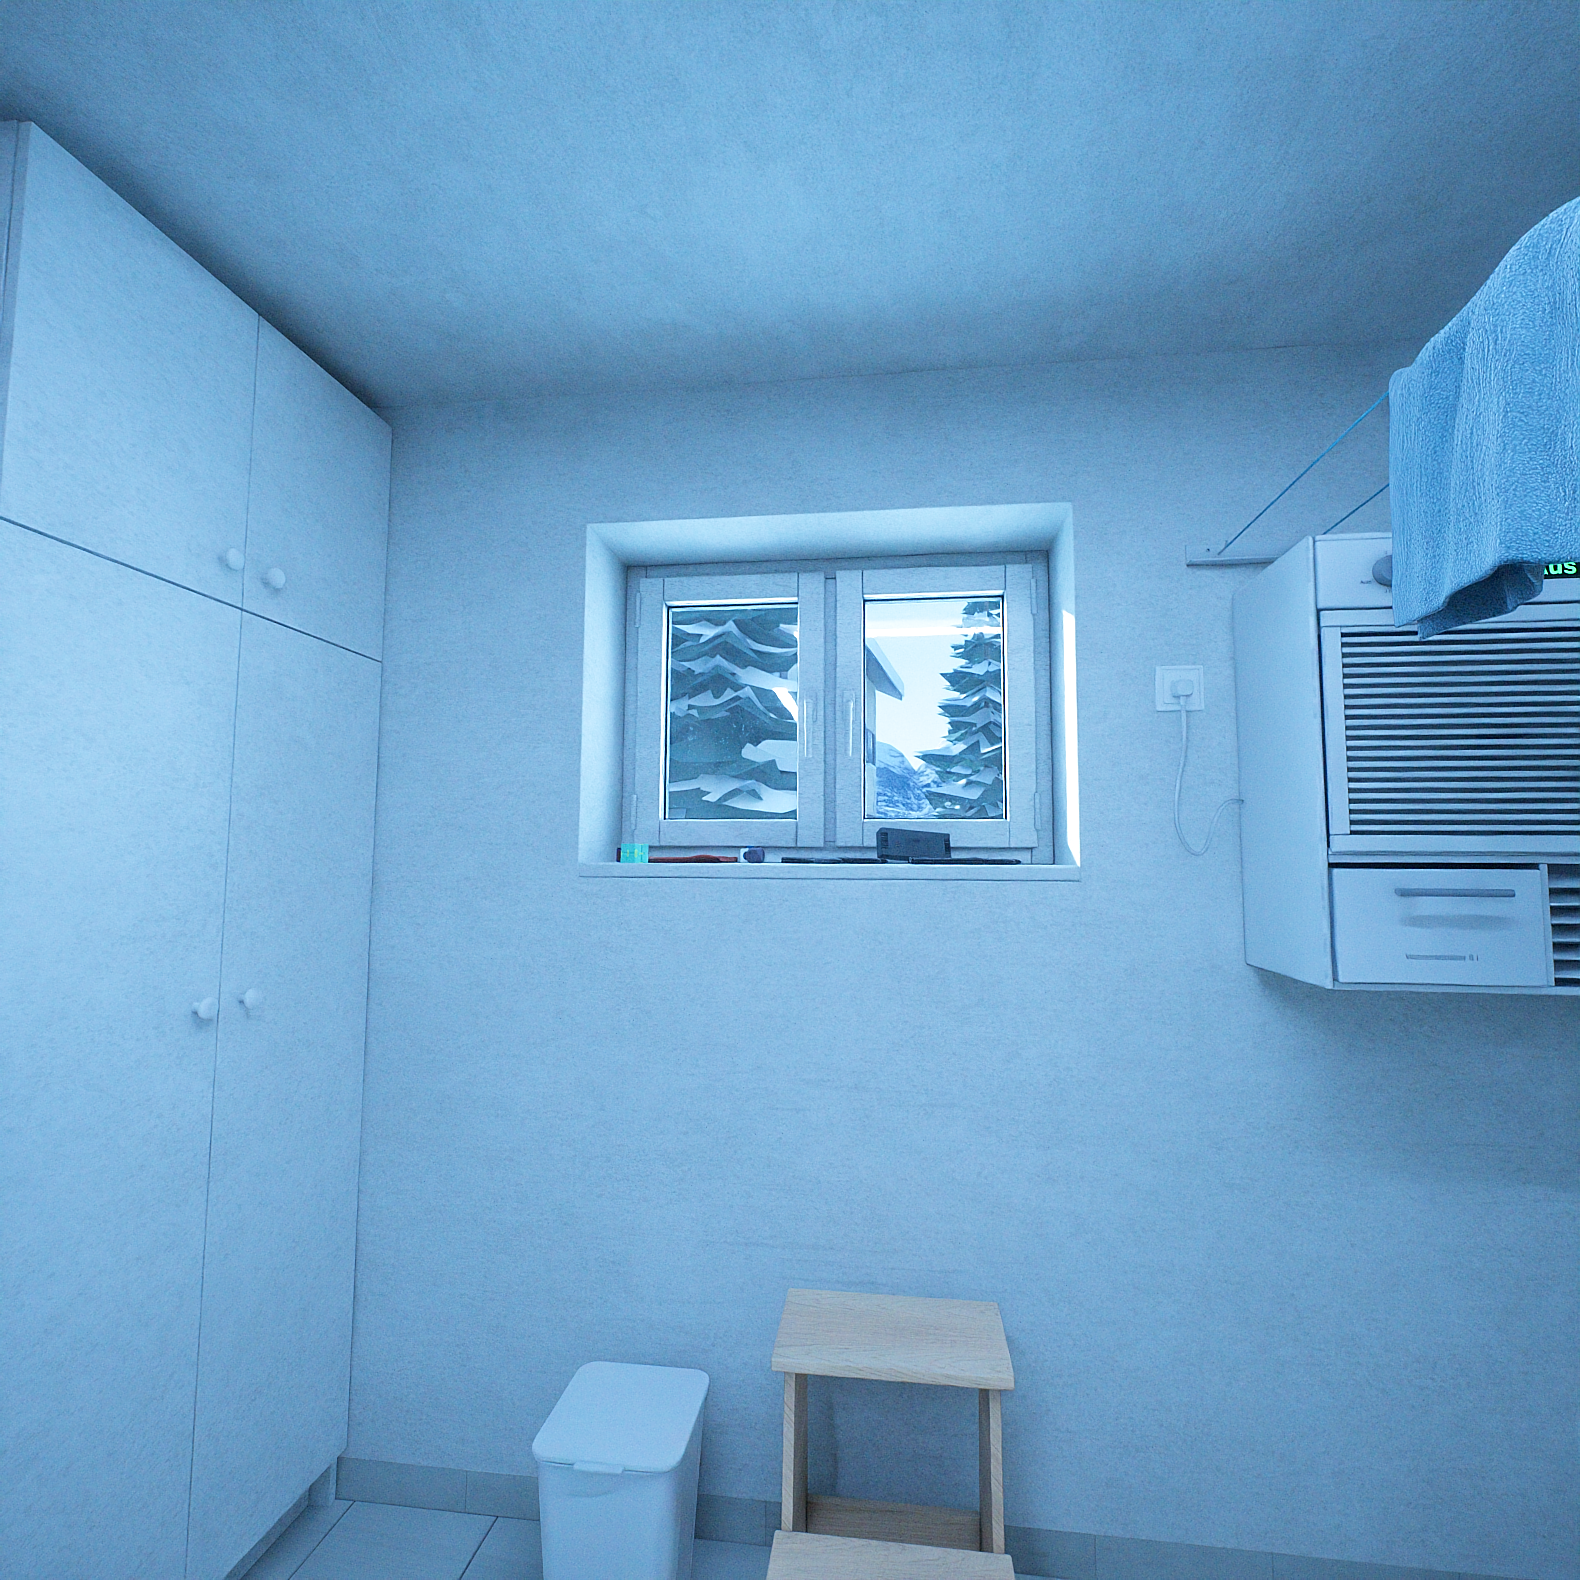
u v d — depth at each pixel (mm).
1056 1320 1529
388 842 1767
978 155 1179
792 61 1041
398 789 1774
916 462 1688
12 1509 1042
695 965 1664
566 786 1727
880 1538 1444
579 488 1776
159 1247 1250
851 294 1471
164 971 1261
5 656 1038
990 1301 1546
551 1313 1646
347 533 1684
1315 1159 1496
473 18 990
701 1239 1621
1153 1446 1493
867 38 1012
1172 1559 1474
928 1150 1581
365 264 1403
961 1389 1540
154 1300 1241
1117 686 1604
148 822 1235
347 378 1738
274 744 1485
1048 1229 1543
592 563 1796
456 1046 1713
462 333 1586
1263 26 995
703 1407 1510
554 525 1776
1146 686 1598
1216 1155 1517
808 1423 1569
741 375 1720
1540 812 1259
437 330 1578
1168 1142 1529
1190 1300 1504
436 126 1137
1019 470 1661
